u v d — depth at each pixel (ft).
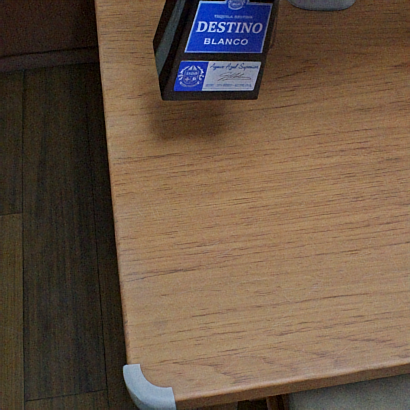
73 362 4.023
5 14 4.837
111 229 4.547
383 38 2.298
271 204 1.907
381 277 1.785
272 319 1.712
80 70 5.360
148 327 1.692
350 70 2.208
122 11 2.343
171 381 1.616
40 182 4.747
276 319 1.712
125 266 1.787
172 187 1.932
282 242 1.839
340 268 1.798
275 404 3.263
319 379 1.641
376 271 1.795
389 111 2.112
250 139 2.036
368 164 1.994
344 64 2.223
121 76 2.170
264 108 2.107
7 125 5.030
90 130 5.020
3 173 4.784
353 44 2.277
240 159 1.993
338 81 2.179
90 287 4.302
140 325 1.695
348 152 2.017
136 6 2.359
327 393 2.486
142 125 2.057
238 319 1.710
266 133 2.051
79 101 5.177
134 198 1.908
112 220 4.586
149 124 2.060
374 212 1.900
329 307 1.734
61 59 5.333
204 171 1.966
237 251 1.820
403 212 1.902
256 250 1.823
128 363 1.642
